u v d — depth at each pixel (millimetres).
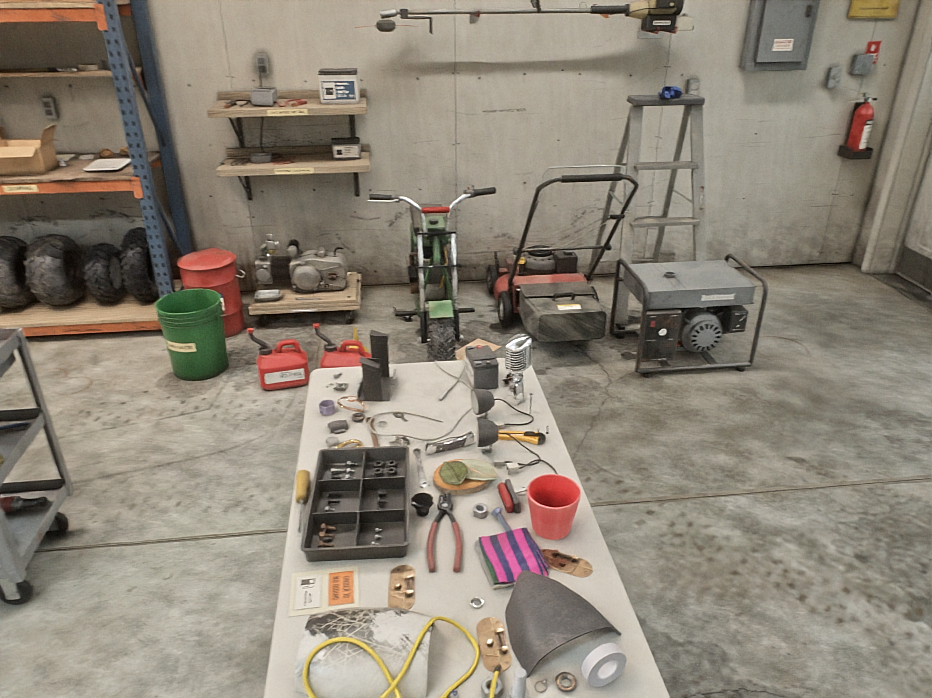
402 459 1666
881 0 4055
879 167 4506
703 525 2553
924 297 4318
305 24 3779
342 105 3725
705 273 3535
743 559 2404
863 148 4337
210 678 2004
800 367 3569
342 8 3765
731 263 4728
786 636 2126
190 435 3058
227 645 2102
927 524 2554
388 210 4292
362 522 1477
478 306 4230
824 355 3680
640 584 2308
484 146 4184
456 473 1583
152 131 3932
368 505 1530
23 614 2206
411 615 1210
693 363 3608
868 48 4184
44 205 4045
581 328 3496
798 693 1958
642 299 3409
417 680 1122
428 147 4148
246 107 3677
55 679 2003
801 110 4308
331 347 3351
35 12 3123
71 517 2599
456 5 3822
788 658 2058
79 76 3766
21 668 2035
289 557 1398
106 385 3430
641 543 2473
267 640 2118
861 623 2167
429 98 4024
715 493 2708
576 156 4275
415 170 4201
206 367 3448
